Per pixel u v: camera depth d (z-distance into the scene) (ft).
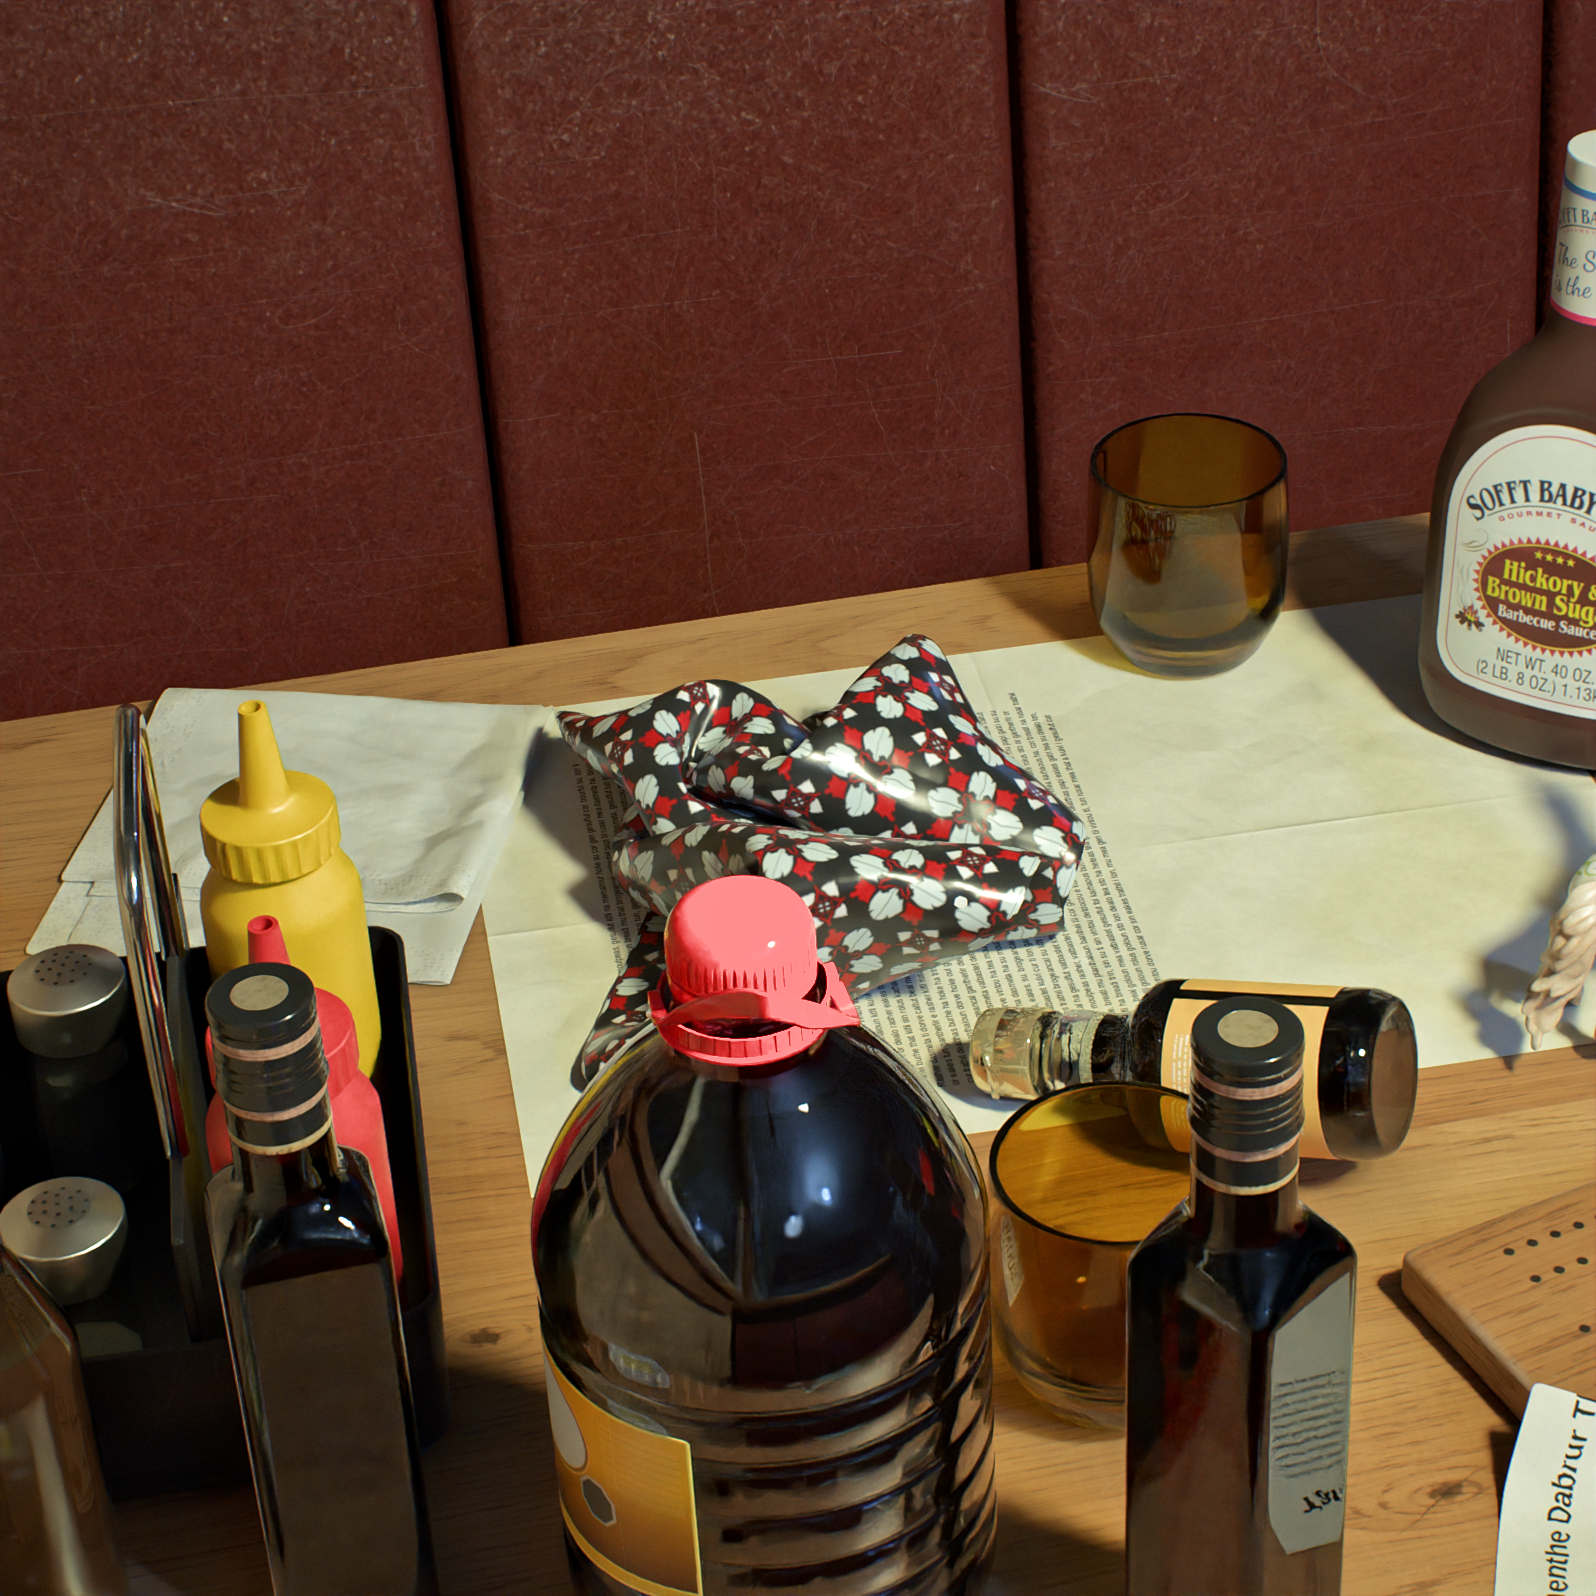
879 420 6.406
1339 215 6.400
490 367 6.255
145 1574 3.610
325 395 6.192
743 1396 3.071
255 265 6.069
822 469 6.426
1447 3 6.265
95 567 6.249
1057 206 6.293
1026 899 4.288
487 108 6.026
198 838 4.626
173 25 5.868
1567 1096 4.106
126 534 6.234
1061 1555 3.573
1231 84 6.255
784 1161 3.042
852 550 6.507
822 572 6.515
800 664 4.920
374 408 6.219
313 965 3.872
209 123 5.949
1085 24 6.158
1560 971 4.047
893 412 6.404
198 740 4.808
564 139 6.074
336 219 6.060
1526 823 4.539
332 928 3.865
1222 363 6.483
